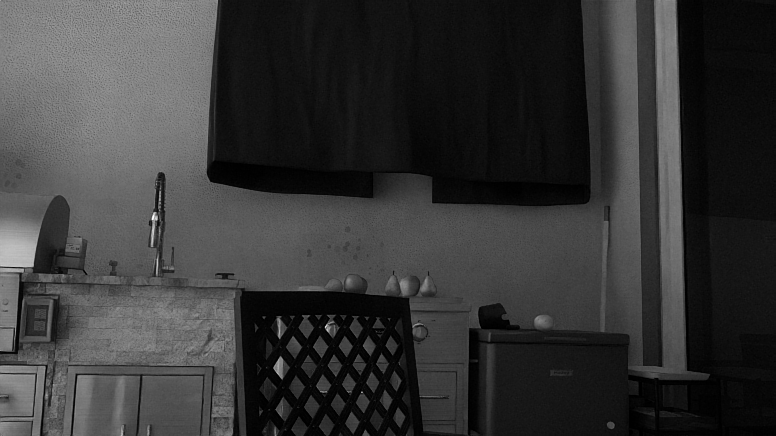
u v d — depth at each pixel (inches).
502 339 102.11
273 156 123.30
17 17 127.04
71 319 96.81
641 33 132.61
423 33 133.07
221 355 100.20
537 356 102.88
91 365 97.10
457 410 102.33
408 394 64.55
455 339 103.57
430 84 132.40
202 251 128.81
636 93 134.79
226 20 124.45
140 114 129.41
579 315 142.19
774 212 235.31
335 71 129.28
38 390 94.56
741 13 206.47
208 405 98.68
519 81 135.88
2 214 99.21
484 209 140.73
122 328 97.95
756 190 234.90
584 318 142.33
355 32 130.79
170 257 127.56
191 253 128.38
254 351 54.81
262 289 130.18
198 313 100.28
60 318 96.12
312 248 132.88
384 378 63.30
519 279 140.51
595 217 145.41
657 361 122.26
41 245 99.78
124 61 129.94
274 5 128.11
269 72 125.35
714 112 235.12
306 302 59.32
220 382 99.66
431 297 104.84
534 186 138.47
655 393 102.49
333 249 133.66
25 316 93.81
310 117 126.88
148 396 97.27
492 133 133.46
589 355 104.53
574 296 142.45
